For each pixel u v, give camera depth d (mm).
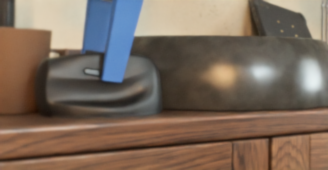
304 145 535
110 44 457
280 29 1016
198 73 514
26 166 391
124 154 432
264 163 508
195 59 519
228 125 486
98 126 421
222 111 512
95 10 509
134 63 483
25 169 390
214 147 478
